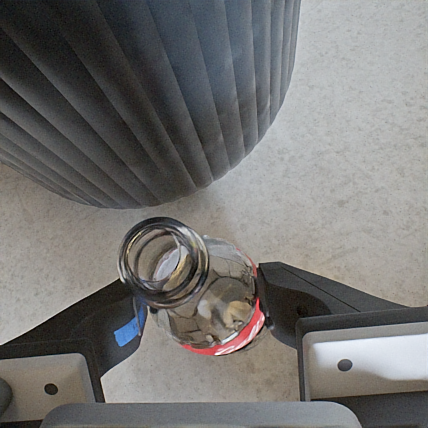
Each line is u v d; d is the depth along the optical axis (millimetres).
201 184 241
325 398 77
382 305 103
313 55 307
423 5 297
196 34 136
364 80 289
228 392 242
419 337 73
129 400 255
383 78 285
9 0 98
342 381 76
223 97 176
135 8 113
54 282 299
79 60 123
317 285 121
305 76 303
